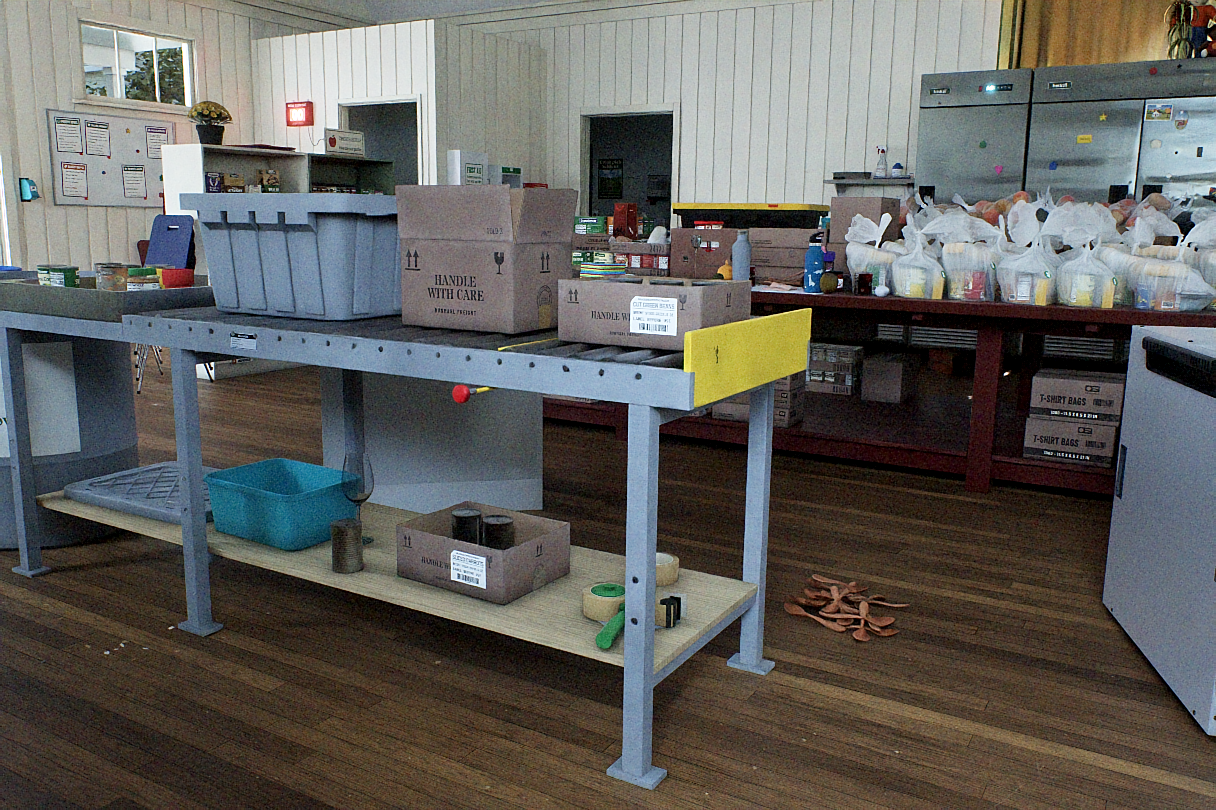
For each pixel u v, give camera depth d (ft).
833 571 9.880
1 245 25.782
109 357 10.402
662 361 5.828
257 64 31.473
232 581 9.367
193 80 29.931
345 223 7.447
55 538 10.180
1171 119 20.827
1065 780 6.219
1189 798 6.044
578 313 6.504
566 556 7.624
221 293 8.155
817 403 16.108
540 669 7.639
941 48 26.246
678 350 6.188
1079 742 6.680
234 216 7.760
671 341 6.197
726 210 16.425
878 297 12.235
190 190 20.105
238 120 31.396
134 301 8.196
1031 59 30.704
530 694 7.236
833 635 8.349
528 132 32.021
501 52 30.408
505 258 6.868
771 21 28.472
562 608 6.998
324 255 7.499
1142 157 21.198
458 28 28.672
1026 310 11.344
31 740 6.505
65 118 26.590
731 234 14.677
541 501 11.805
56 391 9.975
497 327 6.989
